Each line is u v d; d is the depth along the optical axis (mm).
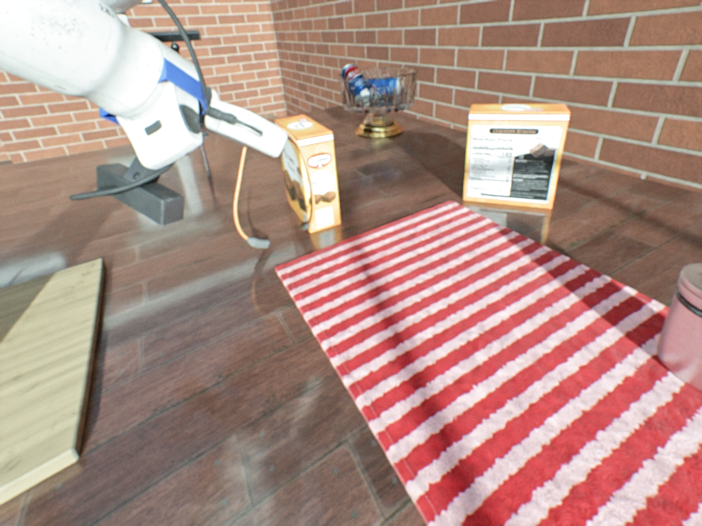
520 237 586
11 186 963
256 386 383
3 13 260
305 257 574
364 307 467
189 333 456
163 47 366
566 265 519
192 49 378
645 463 307
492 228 615
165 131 361
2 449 344
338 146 1088
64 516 308
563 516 279
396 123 1176
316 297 490
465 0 1310
